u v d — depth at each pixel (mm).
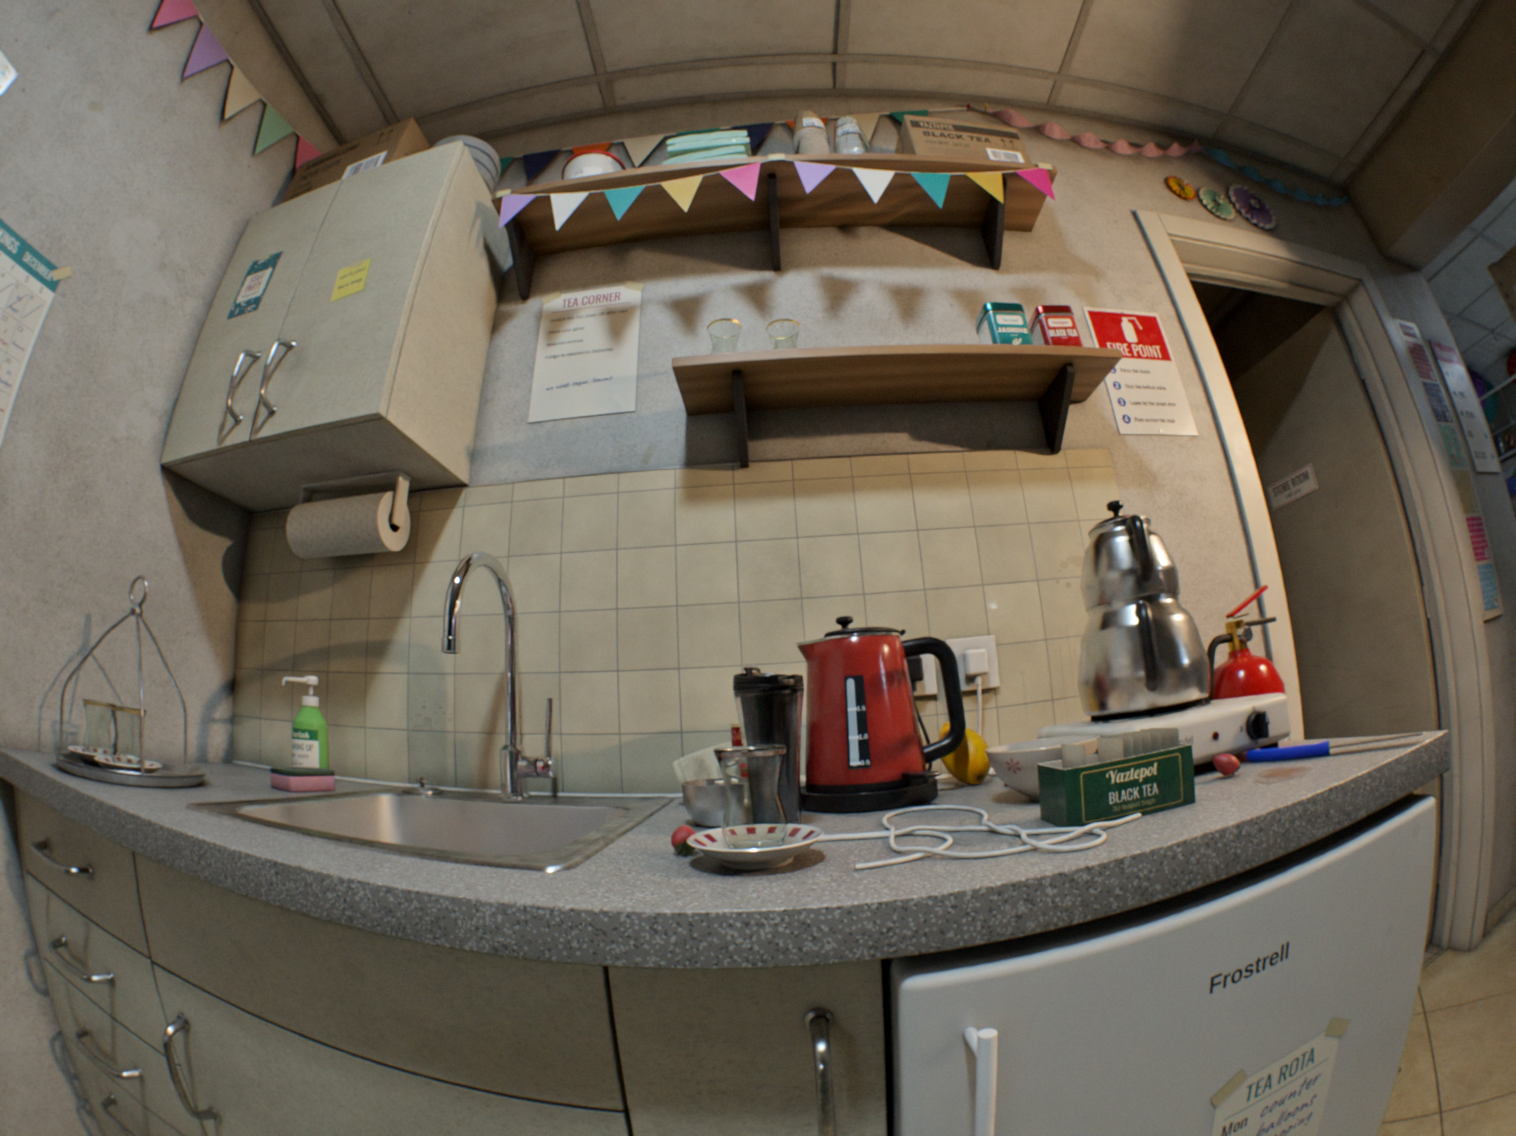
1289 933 304
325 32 849
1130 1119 271
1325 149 1217
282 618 976
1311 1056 265
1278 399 1664
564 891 364
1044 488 1029
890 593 983
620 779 907
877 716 709
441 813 782
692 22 1099
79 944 298
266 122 877
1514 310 992
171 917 334
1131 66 1147
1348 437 1365
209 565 900
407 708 934
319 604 983
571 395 1094
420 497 1038
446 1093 314
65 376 504
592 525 1018
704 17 1089
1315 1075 257
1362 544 1338
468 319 1035
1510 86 451
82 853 337
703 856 483
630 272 1173
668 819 686
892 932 325
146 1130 221
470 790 897
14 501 413
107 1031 265
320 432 782
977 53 1188
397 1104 305
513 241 1072
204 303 836
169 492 788
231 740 903
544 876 401
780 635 967
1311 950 297
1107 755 474
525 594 987
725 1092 325
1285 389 1622
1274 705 539
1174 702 613
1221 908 316
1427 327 1196
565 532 1016
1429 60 694
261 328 823
